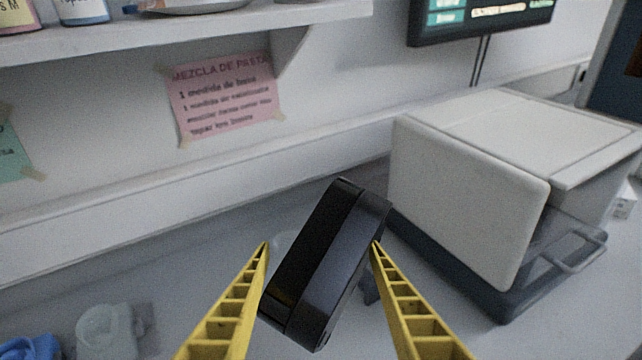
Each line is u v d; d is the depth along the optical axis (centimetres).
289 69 66.9
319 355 51.3
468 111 60.7
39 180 53.2
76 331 49.5
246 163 66.0
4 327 57.1
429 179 56.9
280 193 78.4
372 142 80.9
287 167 71.5
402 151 60.9
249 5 48.6
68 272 61.4
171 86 56.9
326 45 68.6
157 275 66.0
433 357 11.6
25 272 54.1
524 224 43.7
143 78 54.6
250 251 70.6
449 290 60.4
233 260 68.6
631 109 82.9
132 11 45.9
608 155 45.5
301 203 83.2
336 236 18.0
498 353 50.4
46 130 51.0
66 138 52.9
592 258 51.8
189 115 60.7
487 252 50.5
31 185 53.3
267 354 51.7
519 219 44.0
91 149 55.4
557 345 50.9
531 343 51.4
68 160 54.4
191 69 57.3
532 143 49.6
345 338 53.5
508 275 48.7
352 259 17.4
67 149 53.6
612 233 70.7
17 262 52.8
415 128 56.4
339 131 74.2
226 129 65.5
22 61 31.2
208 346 11.4
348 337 53.6
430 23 67.4
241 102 64.5
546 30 104.5
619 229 71.6
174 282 64.4
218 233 74.6
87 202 54.3
